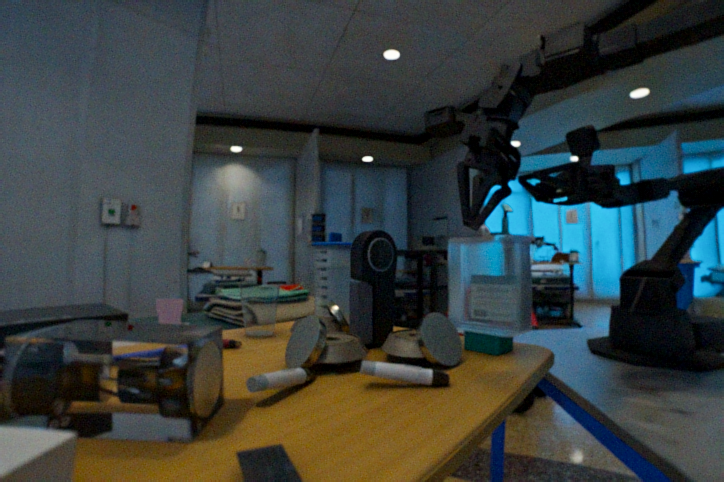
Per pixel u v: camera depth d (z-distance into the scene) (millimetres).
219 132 5639
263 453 213
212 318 1309
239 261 6057
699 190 669
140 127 1767
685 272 3780
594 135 551
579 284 6686
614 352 564
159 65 1844
